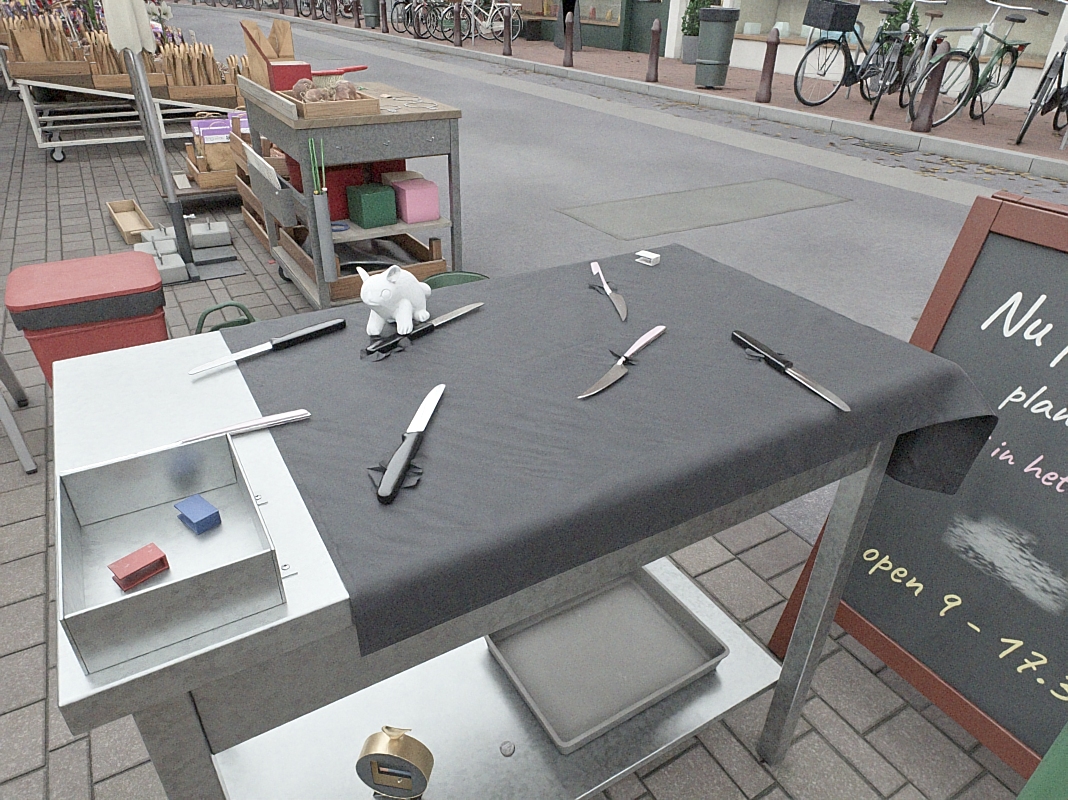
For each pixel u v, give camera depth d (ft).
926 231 14.239
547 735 3.818
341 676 2.093
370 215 8.845
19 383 7.616
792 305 3.472
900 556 4.320
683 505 2.323
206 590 1.626
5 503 6.391
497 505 2.101
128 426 2.432
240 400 2.596
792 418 2.539
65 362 2.820
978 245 3.849
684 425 2.507
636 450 2.366
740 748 4.484
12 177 16.439
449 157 8.855
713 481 2.356
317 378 2.745
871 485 3.270
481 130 22.849
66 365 2.799
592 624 4.470
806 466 2.623
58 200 14.891
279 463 2.265
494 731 3.832
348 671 2.099
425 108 8.582
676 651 4.302
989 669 3.925
